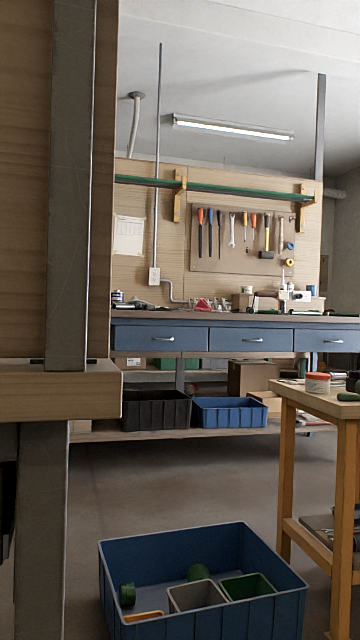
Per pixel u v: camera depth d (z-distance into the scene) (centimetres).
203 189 289.6
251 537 148.3
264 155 518.8
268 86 359.1
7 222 33.9
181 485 226.8
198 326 253.3
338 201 585.1
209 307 251.5
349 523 120.8
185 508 200.9
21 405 31.6
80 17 31.9
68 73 31.8
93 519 187.8
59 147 31.7
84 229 32.3
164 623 105.8
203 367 505.5
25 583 34.9
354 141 467.9
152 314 225.4
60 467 35.3
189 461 262.7
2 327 34.0
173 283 300.9
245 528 152.4
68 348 32.3
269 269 317.2
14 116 33.8
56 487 35.3
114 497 210.0
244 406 288.9
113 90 35.7
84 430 238.3
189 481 232.4
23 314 34.4
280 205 319.8
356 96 370.9
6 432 34.2
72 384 32.5
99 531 178.0
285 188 320.5
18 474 34.6
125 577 140.8
